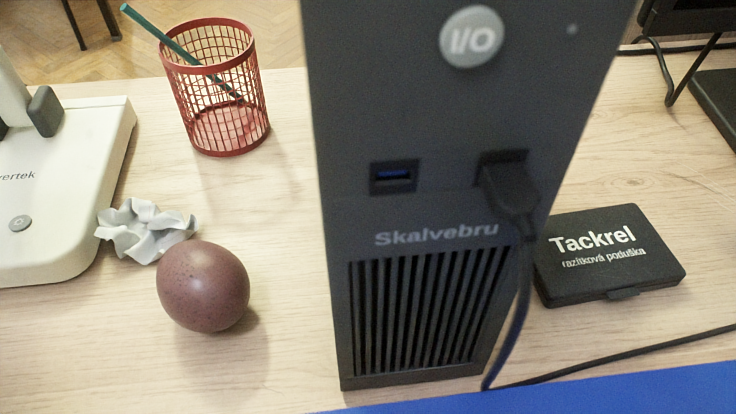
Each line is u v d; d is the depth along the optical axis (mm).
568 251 388
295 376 339
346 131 164
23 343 355
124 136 479
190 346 354
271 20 2126
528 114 168
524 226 165
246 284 343
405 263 227
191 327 330
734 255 406
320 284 387
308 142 495
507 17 140
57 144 448
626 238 396
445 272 237
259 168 471
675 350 352
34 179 419
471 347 312
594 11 142
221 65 410
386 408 249
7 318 368
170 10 2181
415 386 335
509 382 337
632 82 561
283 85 557
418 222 204
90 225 394
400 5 134
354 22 136
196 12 2170
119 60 1926
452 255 238
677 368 262
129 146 491
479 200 198
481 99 161
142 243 396
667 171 469
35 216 393
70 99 491
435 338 299
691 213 435
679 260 402
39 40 2020
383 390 333
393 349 312
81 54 1954
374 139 168
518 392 254
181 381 337
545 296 369
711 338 358
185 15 2153
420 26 139
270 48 1983
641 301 378
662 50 596
